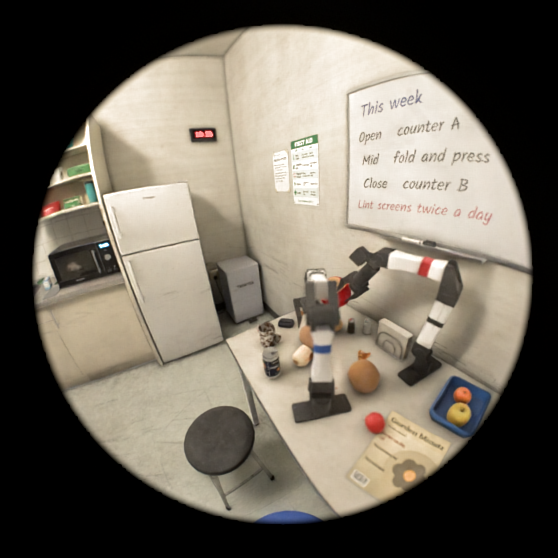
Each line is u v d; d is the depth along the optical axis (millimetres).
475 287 697
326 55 916
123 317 1662
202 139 1996
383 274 1045
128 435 1286
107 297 1556
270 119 1490
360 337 1039
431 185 730
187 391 1648
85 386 1655
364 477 507
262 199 1944
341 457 571
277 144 1507
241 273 2234
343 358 928
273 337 1010
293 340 1058
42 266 1603
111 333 1645
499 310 636
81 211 1683
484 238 626
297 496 973
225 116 2051
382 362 885
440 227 746
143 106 1666
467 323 748
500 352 648
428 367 773
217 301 2677
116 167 1731
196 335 1963
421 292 893
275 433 1319
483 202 599
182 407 1515
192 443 871
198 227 2285
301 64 1073
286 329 1139
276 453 1202
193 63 1720
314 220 1391
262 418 1421
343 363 903
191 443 871
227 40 1515
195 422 969
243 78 1637
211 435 906
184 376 1791
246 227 2482
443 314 670
